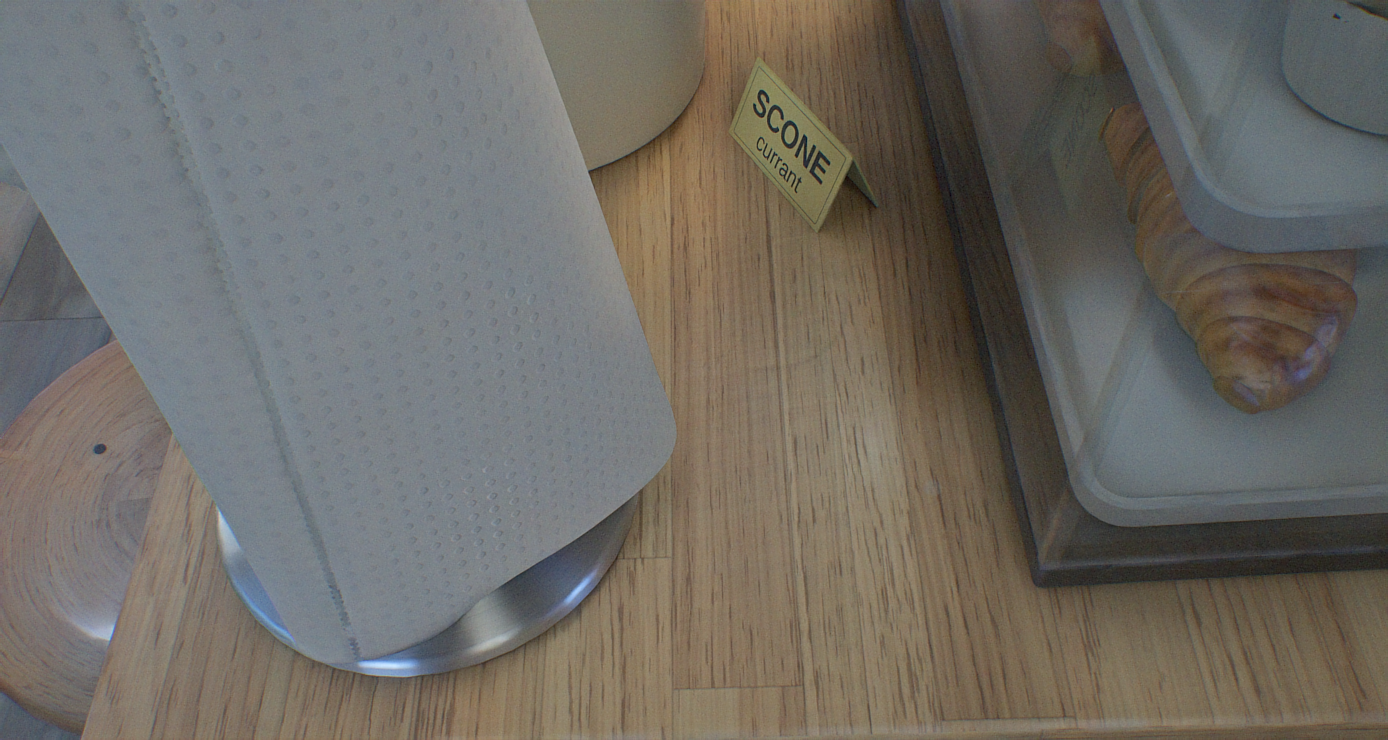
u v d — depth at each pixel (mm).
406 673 395
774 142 525
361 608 365
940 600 407
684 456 447
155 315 265
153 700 398
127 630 414
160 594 422
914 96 561
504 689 395
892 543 420
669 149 547
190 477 451
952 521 425
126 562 735
